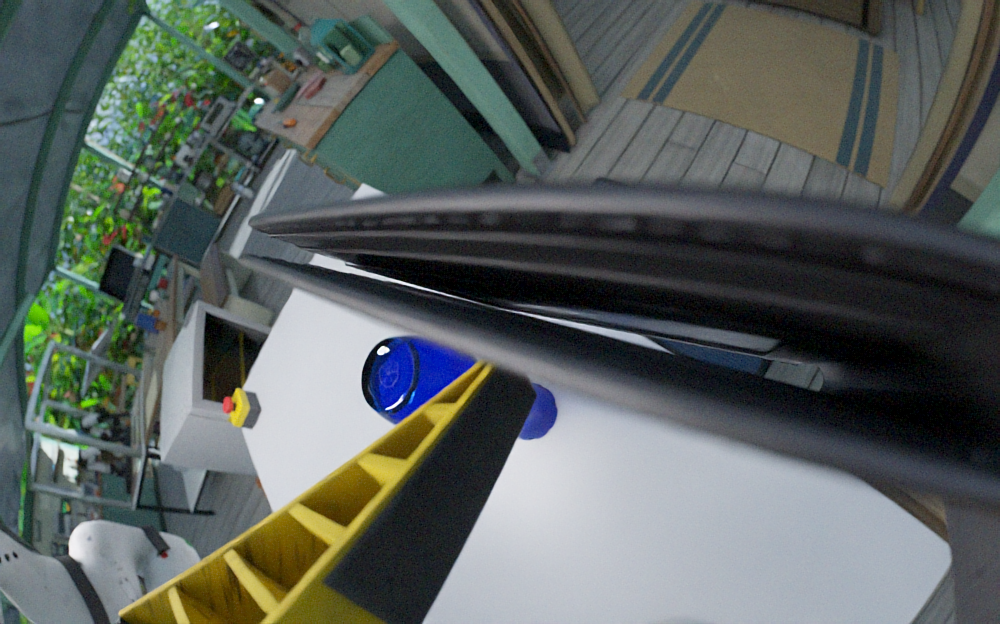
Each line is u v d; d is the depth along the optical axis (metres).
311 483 0.603
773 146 1.075
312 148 0.998
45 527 1.594
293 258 2.604
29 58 0.684
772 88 1.118
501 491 0.426
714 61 1.304
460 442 0.058
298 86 1.380
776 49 1.141
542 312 0.117
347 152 1.092
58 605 0.106
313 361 0.707
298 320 0.790
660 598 0.291
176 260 2.451
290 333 0.793
